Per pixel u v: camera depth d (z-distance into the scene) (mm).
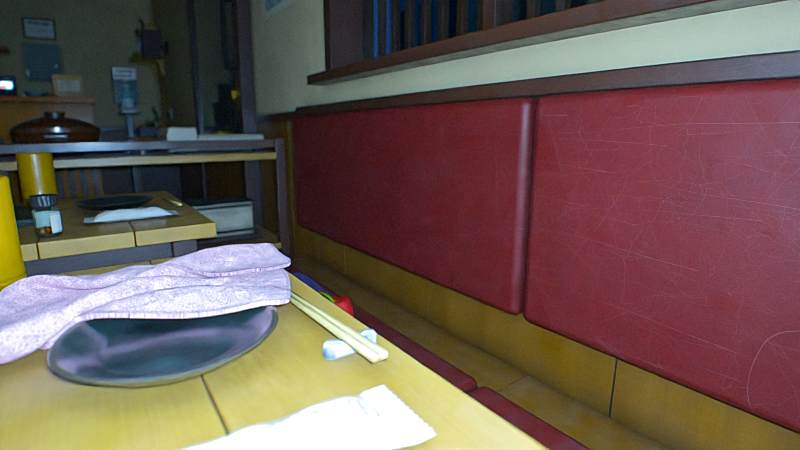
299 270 1394
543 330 816
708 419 597
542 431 631
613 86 623
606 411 727
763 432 543
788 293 469
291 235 1805
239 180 2192
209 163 2689
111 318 355
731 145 498
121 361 303
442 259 953
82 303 345
